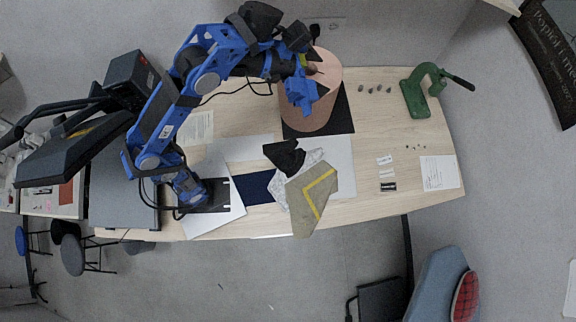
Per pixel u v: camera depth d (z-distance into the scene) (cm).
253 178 81.6
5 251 90.0
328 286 139.4
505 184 56.9
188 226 75.9
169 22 58.8
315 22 68.9
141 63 60.4
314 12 65.5
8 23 20.7
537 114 38.8
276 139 85.8
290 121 81.4
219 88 93.3
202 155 84.6
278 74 39.0
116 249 145.9
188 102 31.9
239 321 131.9
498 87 55.2
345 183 80.4
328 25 70.4
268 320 132.3
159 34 62.3
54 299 120.9
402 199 78.0
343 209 77.8
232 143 85.7
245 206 78.7
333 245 148.0
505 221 55.7
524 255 42.6
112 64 56.9
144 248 131.7
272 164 83.1
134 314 128.9
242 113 89.4
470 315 48.4
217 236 75.8
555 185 32.4
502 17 42.0
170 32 63.0
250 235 75.8
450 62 80.2
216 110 90.1
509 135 53.6
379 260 143.3
